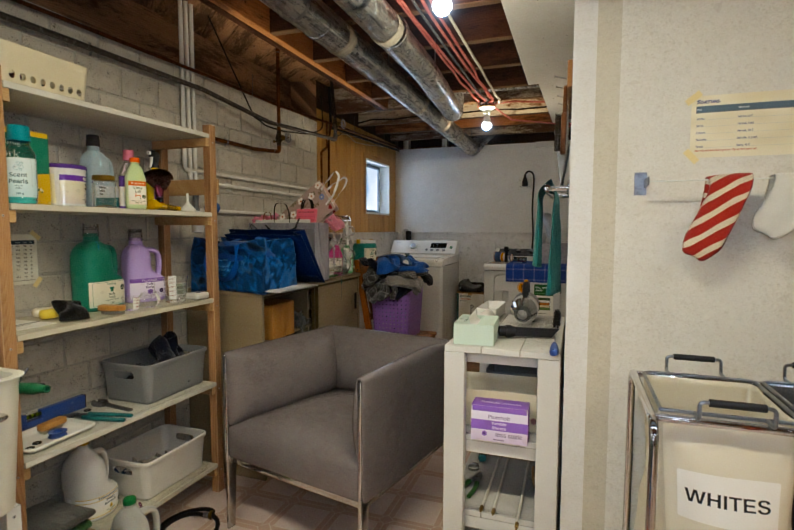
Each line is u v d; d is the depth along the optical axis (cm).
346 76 307.7
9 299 141.8
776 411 89.2
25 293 176.0
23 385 126.9
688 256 130.5
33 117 176.8
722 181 119.4
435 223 523.1
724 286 128.2
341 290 310.3
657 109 130.4
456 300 480.6
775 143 122.2
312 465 175.1
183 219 222.4
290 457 180.7
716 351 129.9
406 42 213.2
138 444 219.1
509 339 163.2
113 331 210.1
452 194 514.9
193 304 210.6
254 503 220.3
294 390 212.4
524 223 493.0
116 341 211.6
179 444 230.1
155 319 231.0
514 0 194.7
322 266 284.5
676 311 132.3
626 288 136.0
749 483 94.6
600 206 136.7
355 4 171.2
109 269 190.5
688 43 127.0
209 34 281.7
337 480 169.4
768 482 94.0
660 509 104.2
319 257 282.7
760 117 122.6
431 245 491.5
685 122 128.5
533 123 429.3
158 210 191.1
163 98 232.1
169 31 262.3
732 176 118.9
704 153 127.5
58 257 186.9
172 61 229.6
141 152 220.9
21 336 145.2
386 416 173.4
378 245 476.2
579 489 143.9
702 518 97.1
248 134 293.2
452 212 516.3
